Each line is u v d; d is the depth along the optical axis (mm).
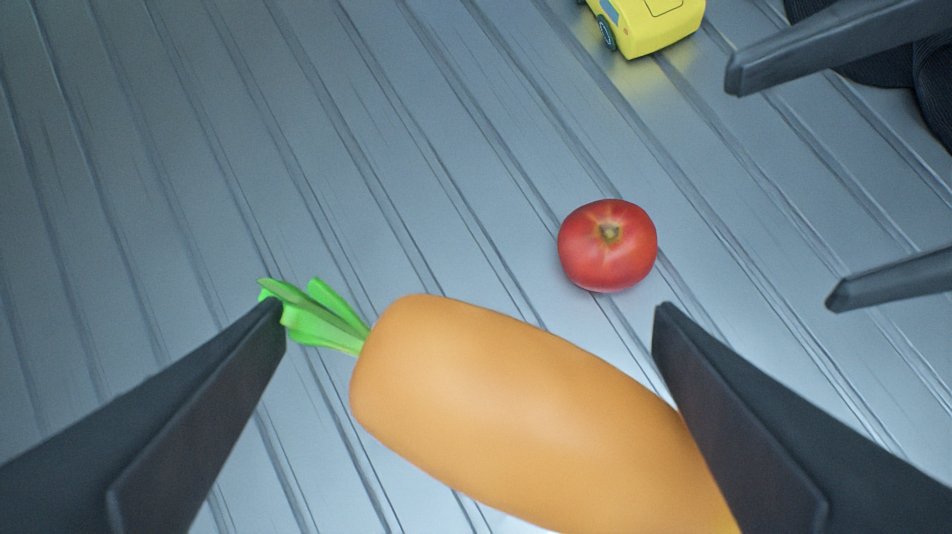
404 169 535
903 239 473
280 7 611
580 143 527
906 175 486
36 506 80
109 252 539
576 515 143
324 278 510
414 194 526
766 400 111
